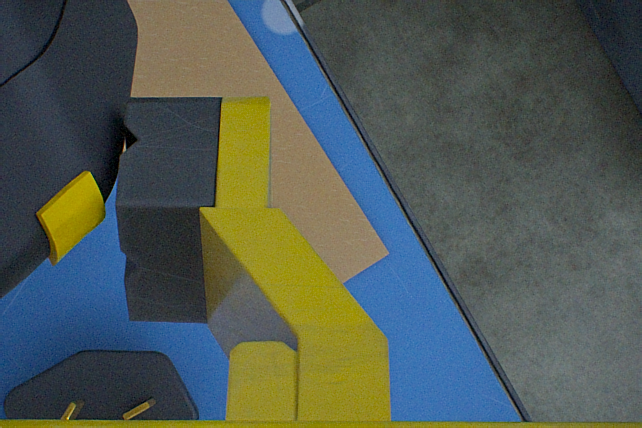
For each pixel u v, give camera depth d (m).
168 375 0.393
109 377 0.393
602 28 1.203
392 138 1.230
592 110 1.235
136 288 0.166
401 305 0.420
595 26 1.217
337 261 0.419
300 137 0.421
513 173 1.230
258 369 0.142
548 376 1.219
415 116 1.231
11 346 0.416
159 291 0.166
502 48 1.237
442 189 1.228
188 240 0.161
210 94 0.422
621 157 1.233
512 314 1.222
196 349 0.418
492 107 1.233
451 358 0.419
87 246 0.419
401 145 1.229
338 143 0.423
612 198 1.231
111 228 0.419
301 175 0.421
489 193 1.228
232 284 0.156
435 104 1.232
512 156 1.231
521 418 0.421
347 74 1.232
